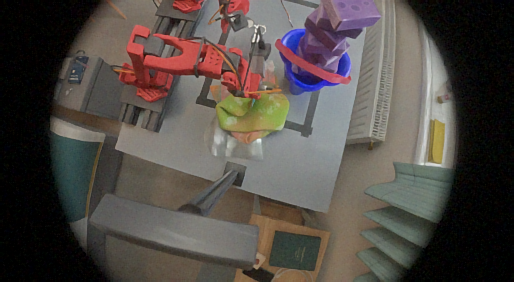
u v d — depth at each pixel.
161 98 0.492
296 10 0.564
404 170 0.496
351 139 0.841
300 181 0.514
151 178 1.413
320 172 0.516
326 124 0.529
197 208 0.156
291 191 0.512
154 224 0.116
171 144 0.527
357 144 0.967
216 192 0.234
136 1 1.571
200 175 0.518
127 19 1.552
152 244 0.110
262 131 0.492
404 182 0.492
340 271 0.764
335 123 0.529
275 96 0.489
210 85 0.542
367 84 0.804
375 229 0.515
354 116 0.860
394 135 0.688
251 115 0.478
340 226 0.901
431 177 0.395
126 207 0.121
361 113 0.799
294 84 0.399
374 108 0.707
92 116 1.466
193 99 0.539
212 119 0.533
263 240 0.830
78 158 0.864
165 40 0.284
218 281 0.962
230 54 0.290
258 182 0.515
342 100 0.535
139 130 0.532
